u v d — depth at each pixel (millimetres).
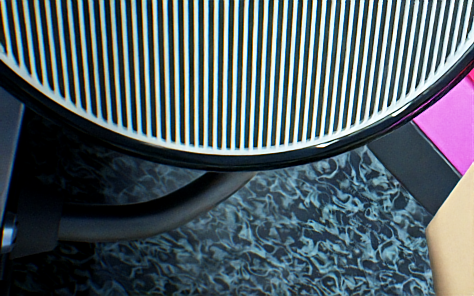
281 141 137
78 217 200
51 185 221
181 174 225
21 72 125
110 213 203
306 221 239
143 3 120
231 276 244
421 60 133
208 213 232
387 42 130
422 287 257
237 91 130
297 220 238
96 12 121
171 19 123
